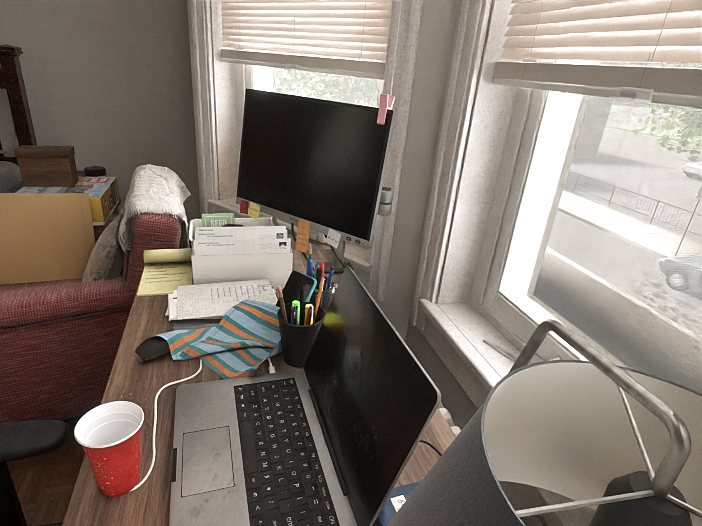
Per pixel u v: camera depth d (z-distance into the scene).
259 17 1.578
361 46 1.337
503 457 0.367
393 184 1.324
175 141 3.085
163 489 0.611
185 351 0.865
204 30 1.693
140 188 1.594
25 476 1.429
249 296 1.038
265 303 1.000
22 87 2.586
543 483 0.388
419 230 1.341
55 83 2.754
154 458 0.652
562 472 0.369
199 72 1.787
